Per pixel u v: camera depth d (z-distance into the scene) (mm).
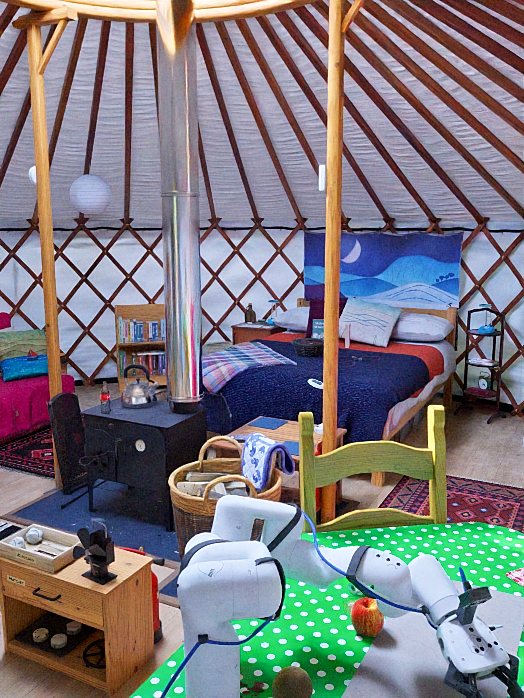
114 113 4660
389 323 5311
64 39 3885
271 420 3907
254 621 1486
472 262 5629
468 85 3654
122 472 3550
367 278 6017
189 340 3506
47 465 4428
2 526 3560
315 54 3925
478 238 5578
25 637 2558
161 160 3374
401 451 1984
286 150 5091
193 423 3590
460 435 5029
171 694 1261
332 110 2901
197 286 3492
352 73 3956
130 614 2368
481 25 3093
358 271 6030
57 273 6232
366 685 1281
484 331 5333
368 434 4059
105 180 5561
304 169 5332
